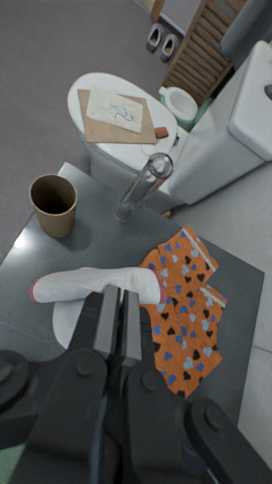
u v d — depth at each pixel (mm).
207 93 1395
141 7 1570
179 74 1359
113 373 64
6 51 1137
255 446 302
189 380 308
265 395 321
